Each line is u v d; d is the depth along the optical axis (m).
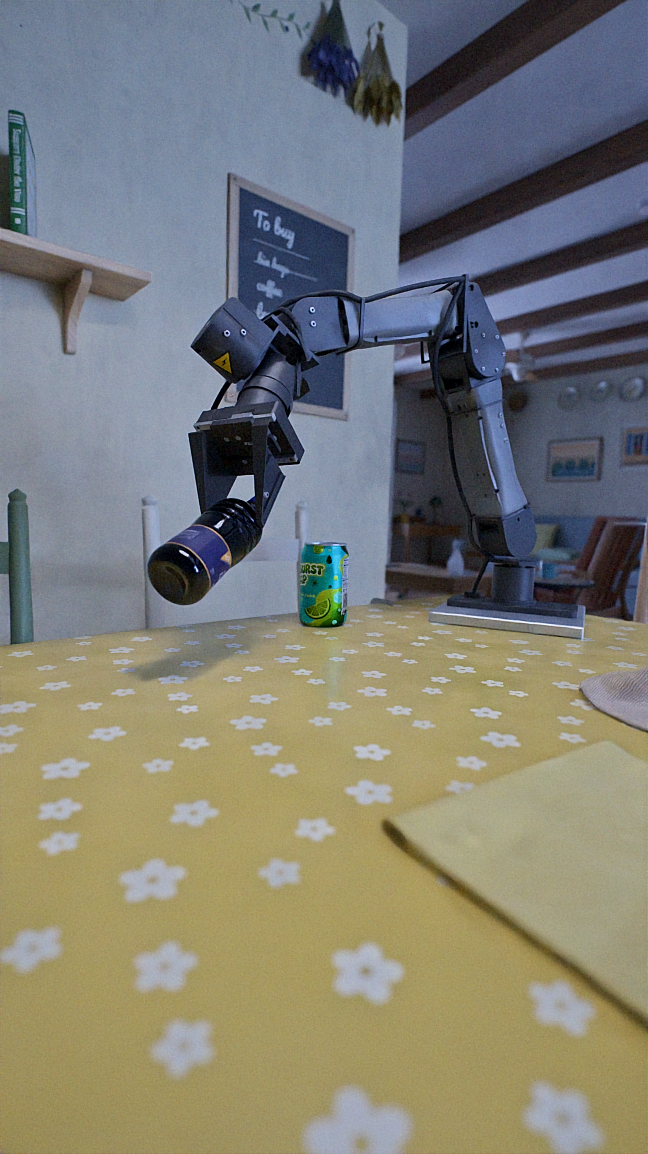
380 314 0.694
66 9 1.259
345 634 0.741
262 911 0.228
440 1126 0.150
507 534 0.831
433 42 1.945
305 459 1.793
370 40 1.796
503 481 0.819
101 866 0.253
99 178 1.335
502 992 0.193
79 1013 0.180
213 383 1.569
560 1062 0.169
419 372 6.423
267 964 0.202
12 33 1.200
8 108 1.208
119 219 1.372
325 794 0.324
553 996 0.192
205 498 0.607
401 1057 0.169
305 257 1.705
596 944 0.210
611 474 6.188
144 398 1.452
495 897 0.234
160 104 1.407
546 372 6.135
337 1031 0.177
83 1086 0.158
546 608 0.837
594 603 3.625
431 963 0.205
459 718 0.450
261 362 0.654
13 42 1.203
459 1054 0.171
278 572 1.769
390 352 1.981
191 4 1.431
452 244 3.403
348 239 1.801
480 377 0.769
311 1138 0.147
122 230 1.378
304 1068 0.165
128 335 1.411
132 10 1.345
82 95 1.295
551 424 6.691
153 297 1.441
